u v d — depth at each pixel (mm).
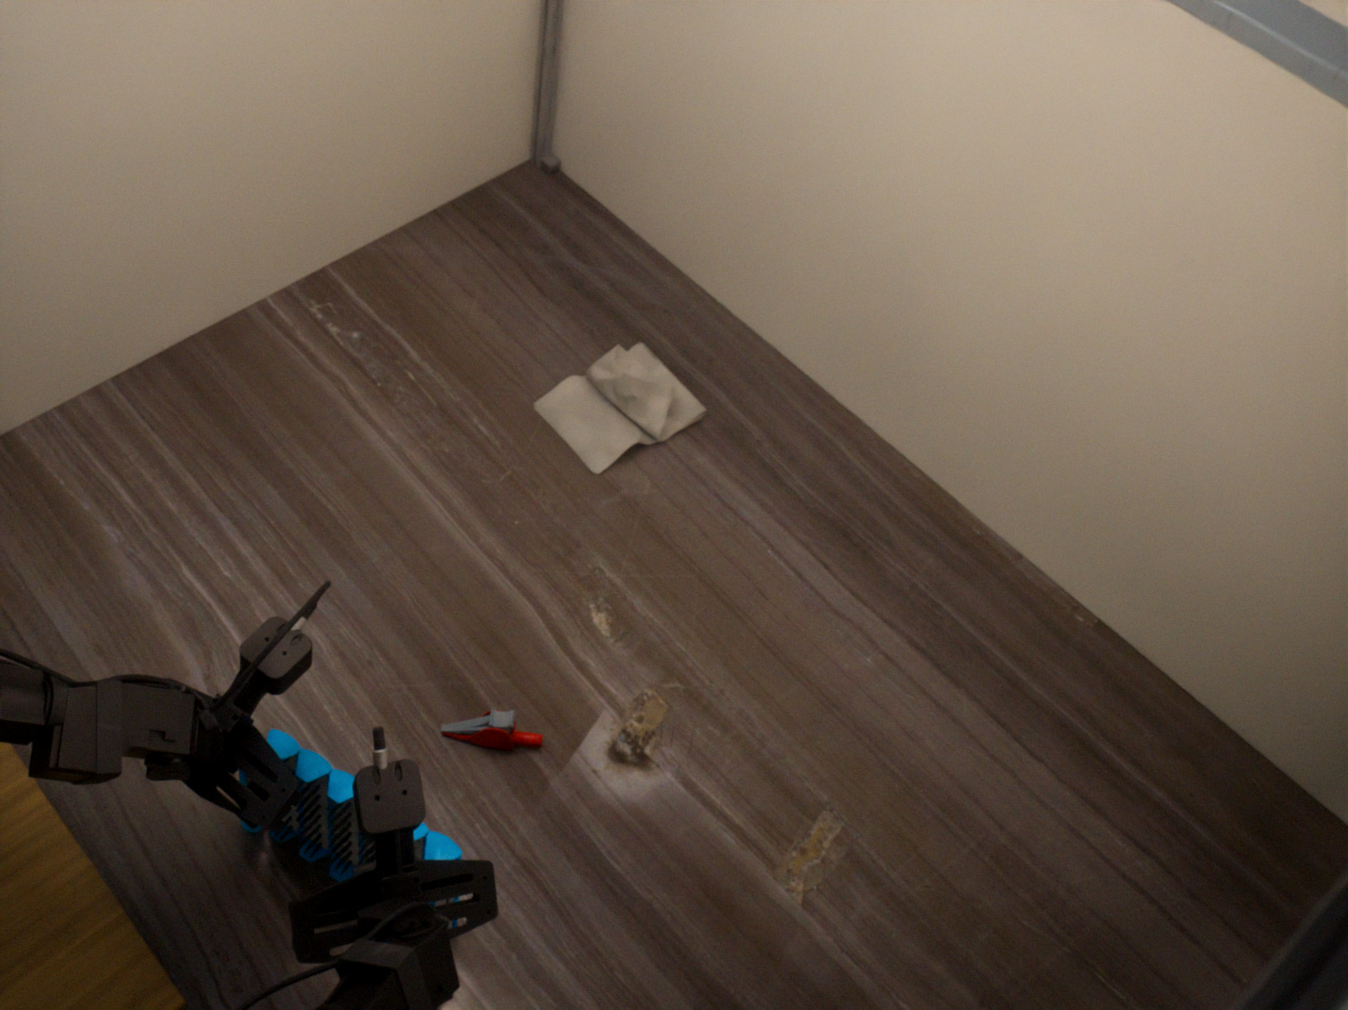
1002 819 1683
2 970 1492
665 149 2129
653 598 1837
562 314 2129
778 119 1949
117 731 1333
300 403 1992
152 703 1361
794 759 1712
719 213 2096
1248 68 1468
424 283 2148
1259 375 1581
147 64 1788
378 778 1320
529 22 2179
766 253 2057
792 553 1894
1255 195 1511
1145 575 1786
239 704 1462
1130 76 1563
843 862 1637
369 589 1816
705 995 1536
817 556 1893
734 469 1973
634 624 1811
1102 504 1794
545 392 2034
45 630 1750
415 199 2209
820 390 2071
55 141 1758
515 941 1557
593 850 1626
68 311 1895
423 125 2143
